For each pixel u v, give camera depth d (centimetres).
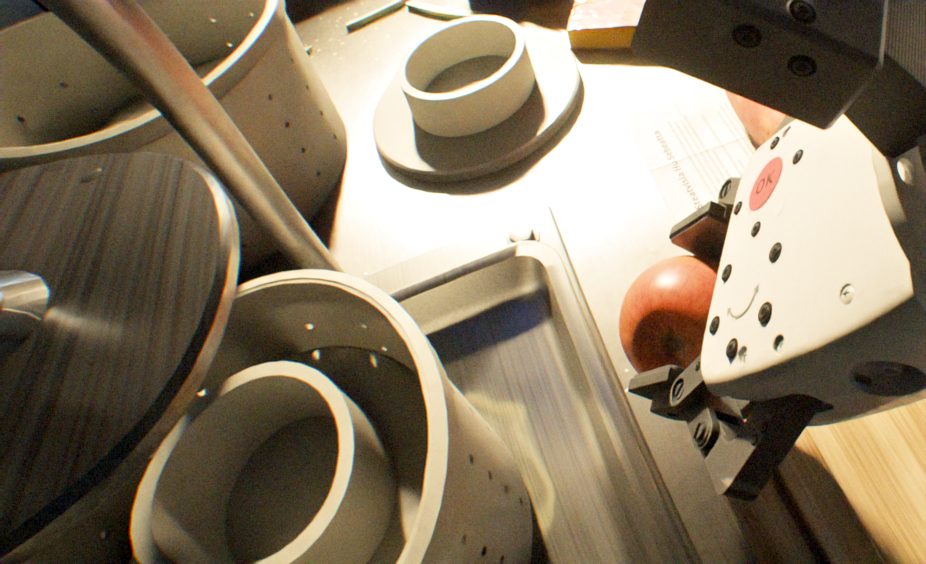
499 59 52.1
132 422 9.9
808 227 17.9
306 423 23.5
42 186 13.5
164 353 10.8
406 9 59.4
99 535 19.2
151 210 13.2
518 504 27.5
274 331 24.8
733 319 19.8
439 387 20.9
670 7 10.2
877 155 14.5
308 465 22.4
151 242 12.6
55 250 12.3
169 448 18.6
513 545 25.8
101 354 10.7
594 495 30.8
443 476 19.0
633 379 26.1
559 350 35.6
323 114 42.5
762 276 19.1
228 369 24.0
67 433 9.7
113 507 19.8
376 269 40.1
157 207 13.2
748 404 22.8
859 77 10.9
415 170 44.2
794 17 10.2
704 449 20.9
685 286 26.8
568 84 50.2
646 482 29.0
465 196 44.3
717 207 27.4
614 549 29.2
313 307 24.6
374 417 24.2
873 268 15.1
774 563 28.8
